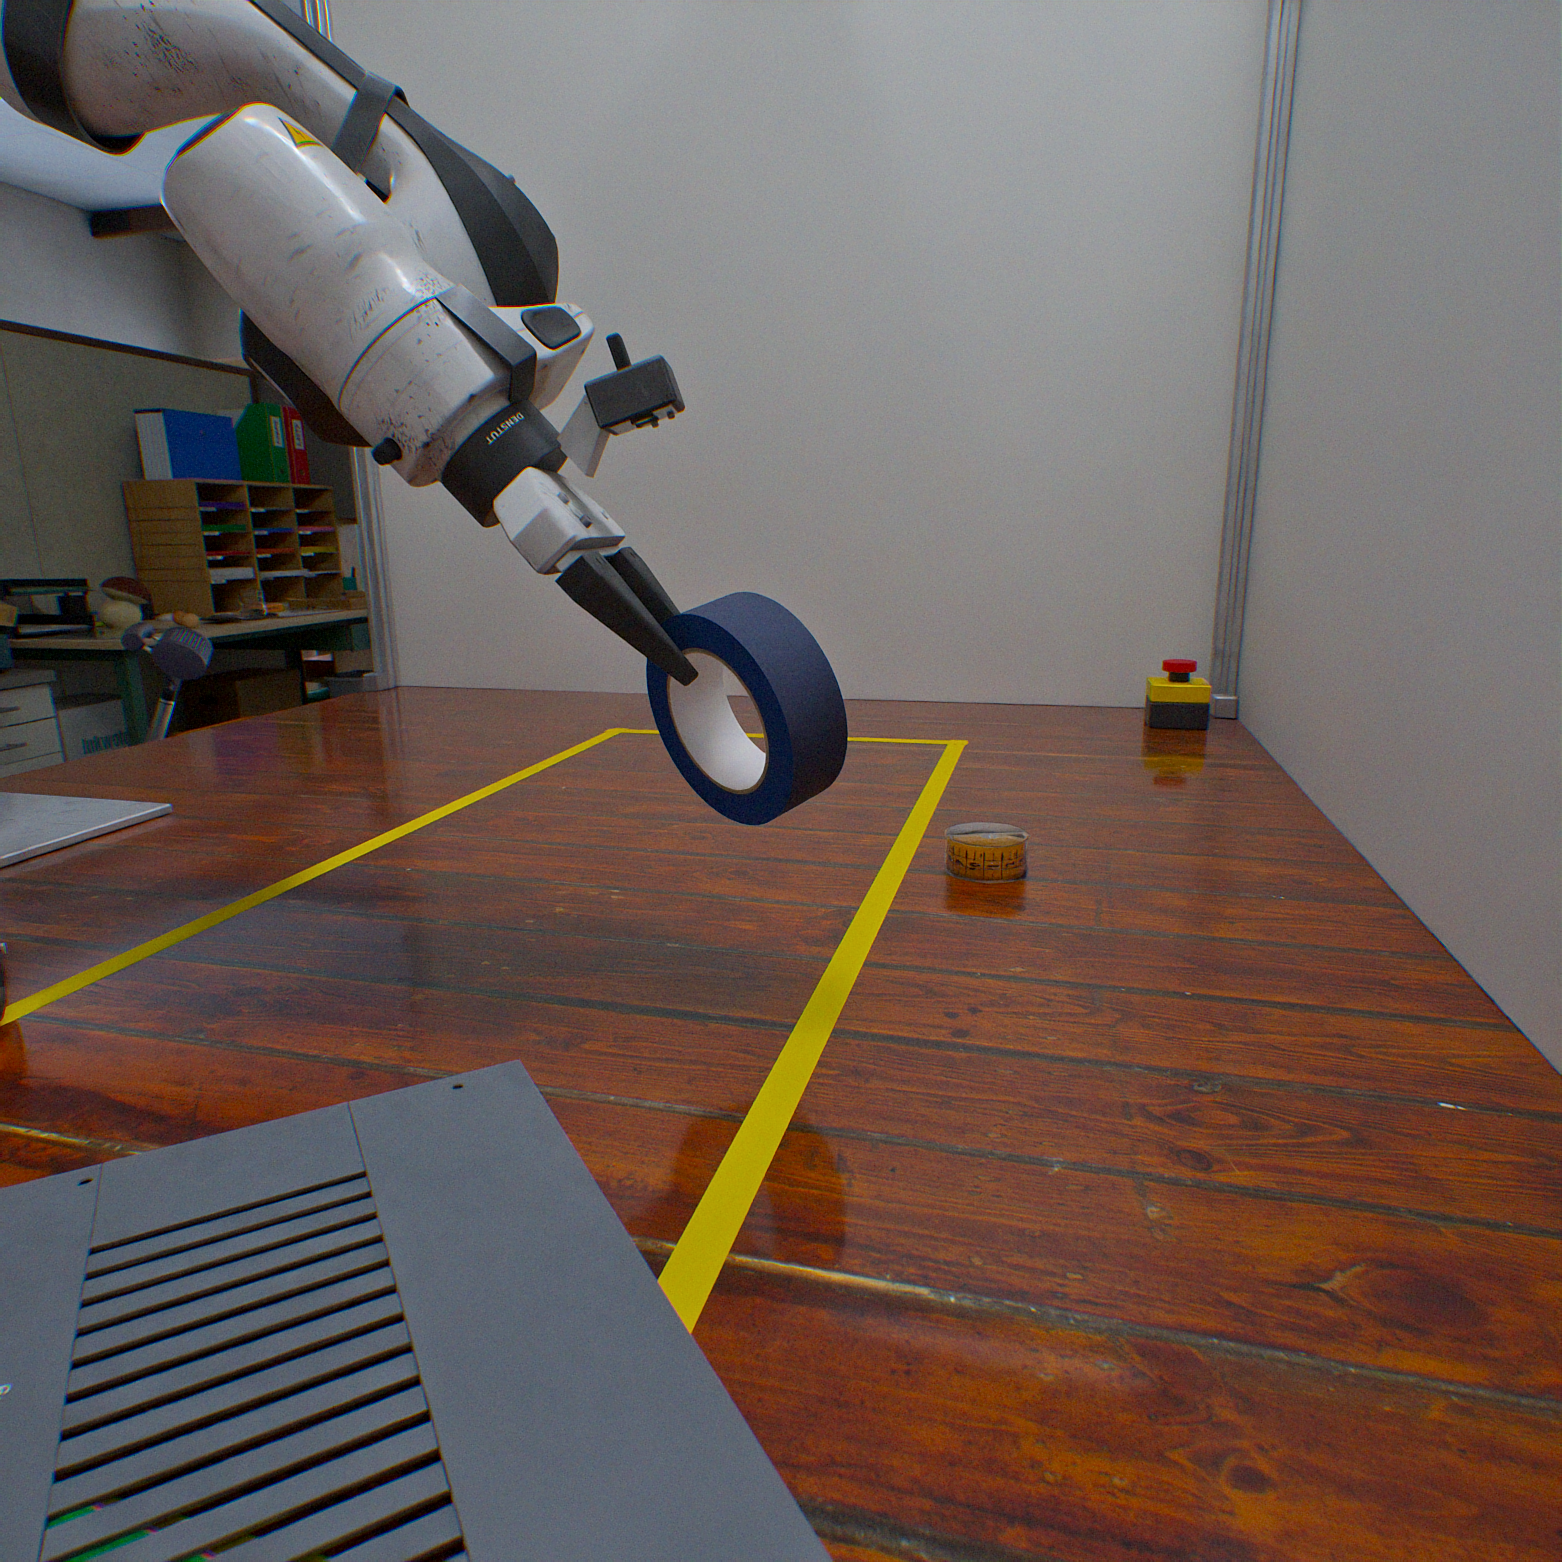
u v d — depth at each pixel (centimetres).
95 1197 38.0
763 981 56.2
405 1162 39.9
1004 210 127.9
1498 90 57.8
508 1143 41.2
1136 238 124.9
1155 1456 27.3
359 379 47.9
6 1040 50.9
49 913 68.0
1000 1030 50.4
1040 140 125.1
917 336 134.1
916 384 135.5
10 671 286.7
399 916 66.6
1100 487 132.6
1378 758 73.0
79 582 316.9
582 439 51.1
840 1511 25.9
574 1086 45.9
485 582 159.1
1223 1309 32.3
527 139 141.4
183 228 47.9
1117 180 124.0
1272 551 113.1
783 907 67.2
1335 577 86.8
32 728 285.5
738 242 137.2
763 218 135.7
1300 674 97.4
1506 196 56.0
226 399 410.6
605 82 136.9
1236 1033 49.8
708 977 56.9
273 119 47.0
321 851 80.5
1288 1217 36.6
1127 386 129.0
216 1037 50.9
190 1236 35.7
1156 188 123.1
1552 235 50.4
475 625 161.3
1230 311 124.1
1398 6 77.3
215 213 46.2
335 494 431.8
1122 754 110.3
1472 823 56.3
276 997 55.2
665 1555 24.3
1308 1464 27.0
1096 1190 38.2
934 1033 50.2
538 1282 33.4
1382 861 71.0
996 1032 50.2
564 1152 40.5
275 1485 26.2
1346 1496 26.1
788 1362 30.5
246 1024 52.2
